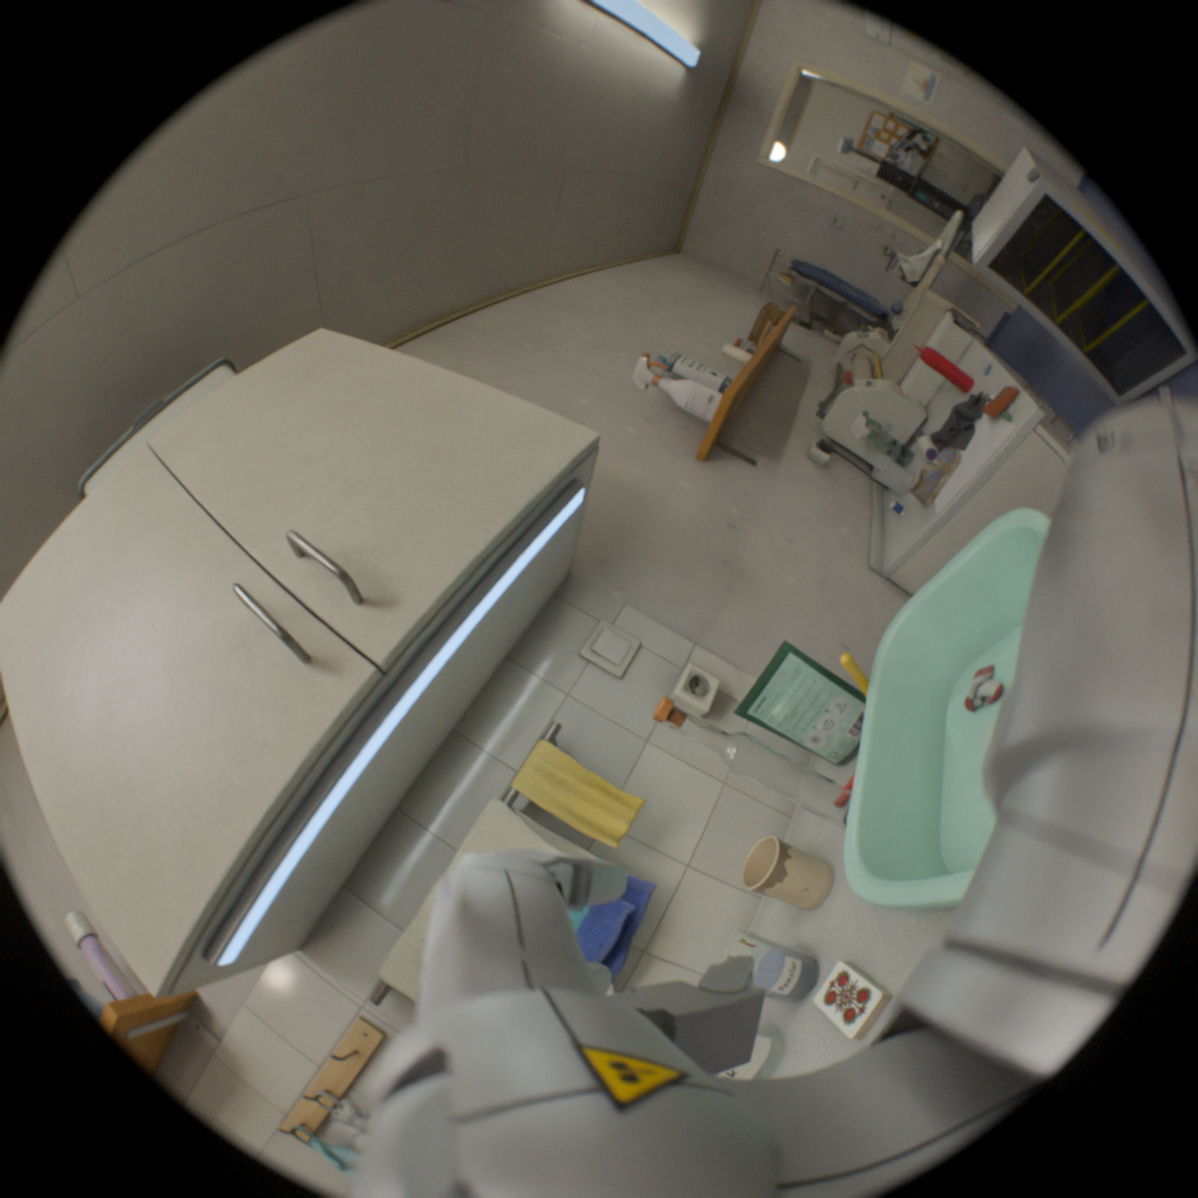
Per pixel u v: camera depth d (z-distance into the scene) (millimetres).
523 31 508
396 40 336
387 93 476
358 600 350
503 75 641
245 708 282
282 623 328
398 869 496
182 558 331
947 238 1116
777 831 623
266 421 457
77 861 146
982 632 387
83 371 348
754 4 730
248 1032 279
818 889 434
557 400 1122
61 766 180
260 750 269
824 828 540
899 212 3045
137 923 151
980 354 785
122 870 168
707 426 1196
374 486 429
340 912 439
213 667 290
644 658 749
